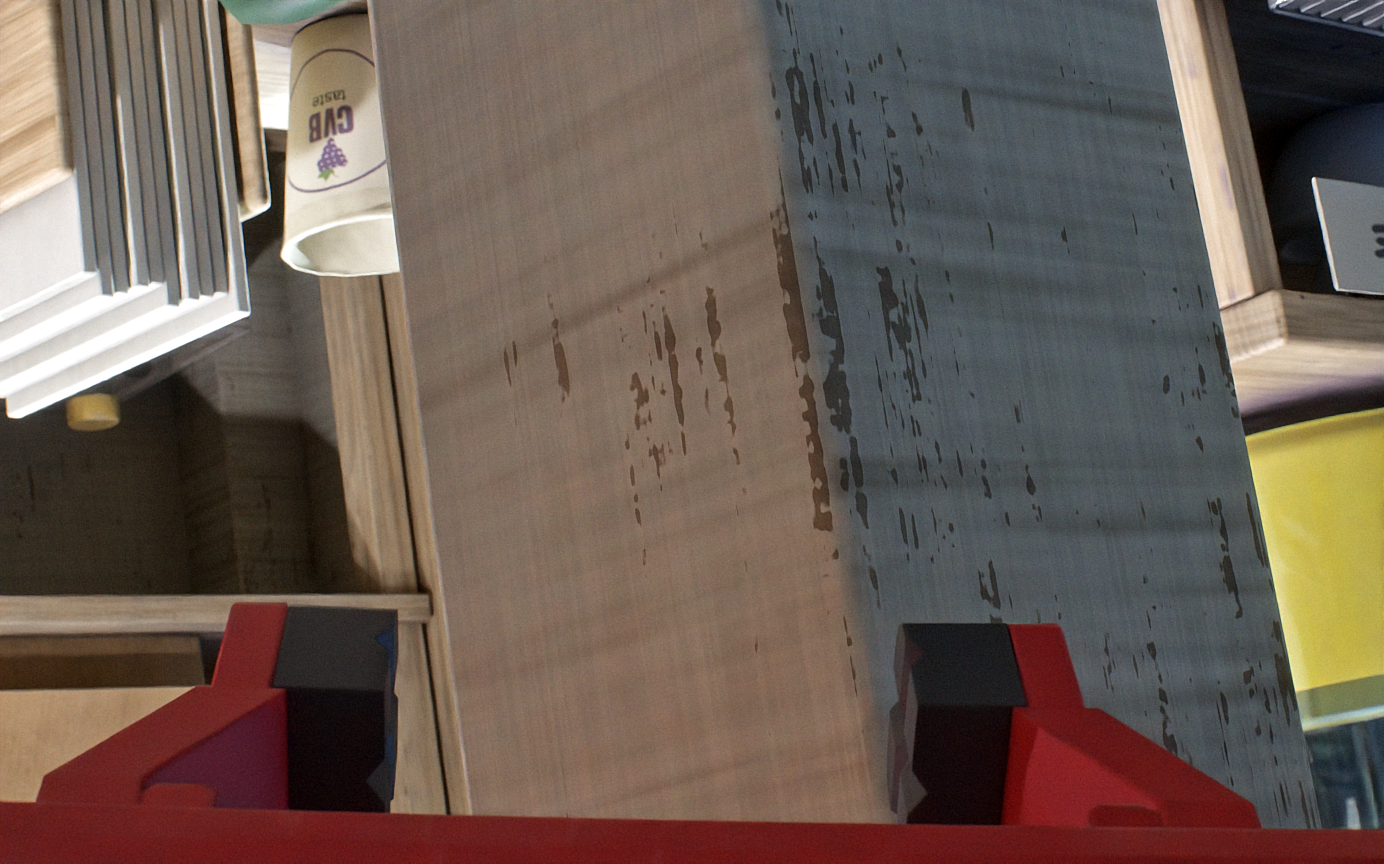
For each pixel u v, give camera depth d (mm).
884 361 382
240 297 852
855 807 361
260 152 869
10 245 832
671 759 388
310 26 954
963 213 402
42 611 2080
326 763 239
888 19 404
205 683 2443
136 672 2171
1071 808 237
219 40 876
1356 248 1019
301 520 2573
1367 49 1172
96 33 840
